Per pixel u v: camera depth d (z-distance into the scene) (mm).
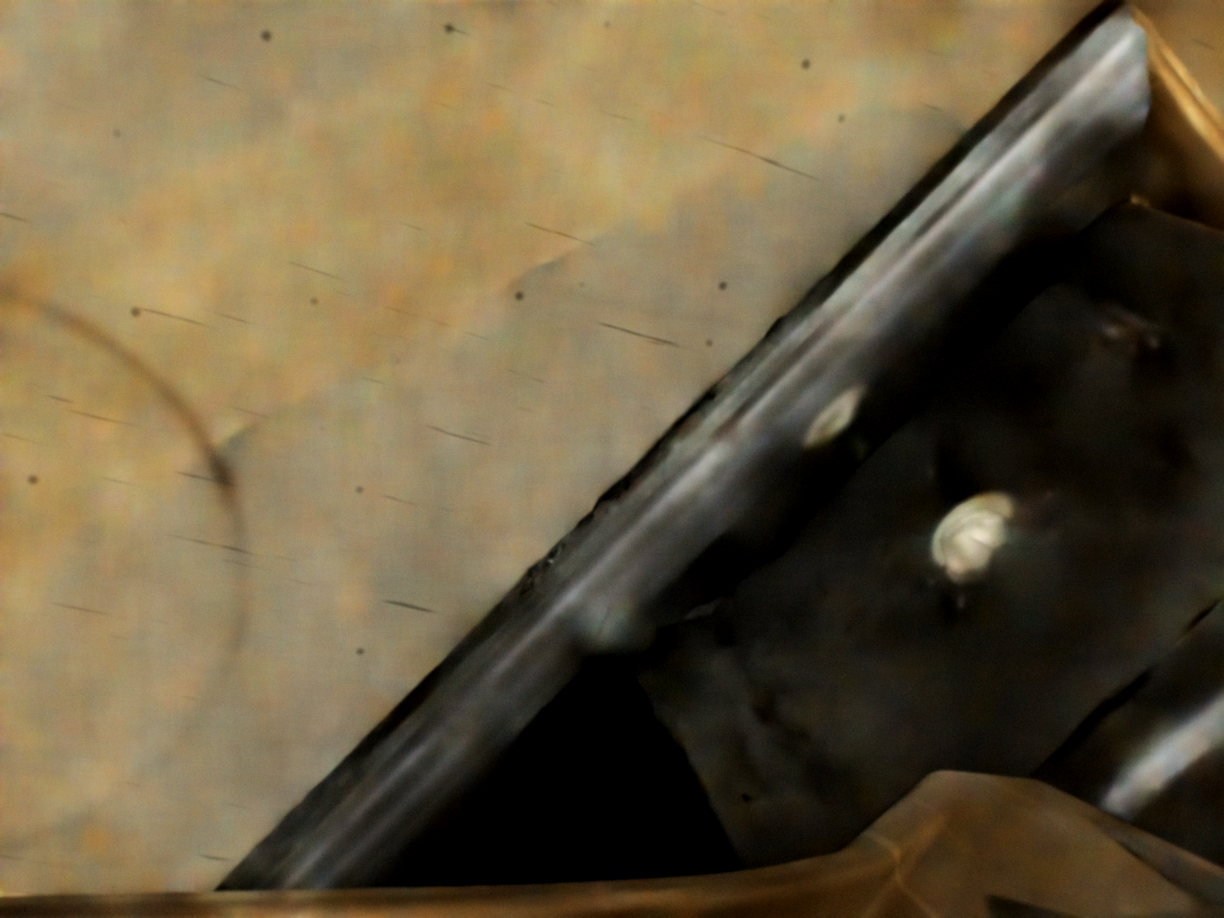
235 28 234
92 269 241
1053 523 211
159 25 231
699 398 269
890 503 242
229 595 264
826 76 255
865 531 242
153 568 259
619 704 262
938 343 251
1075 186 247
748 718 228
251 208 243
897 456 249
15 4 227
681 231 258
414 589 271
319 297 250
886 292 251
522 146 248
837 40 253
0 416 246
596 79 247
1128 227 241
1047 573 205
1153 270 229
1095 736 176
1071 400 226
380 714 277
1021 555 211
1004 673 199
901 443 251
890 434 255
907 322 250
